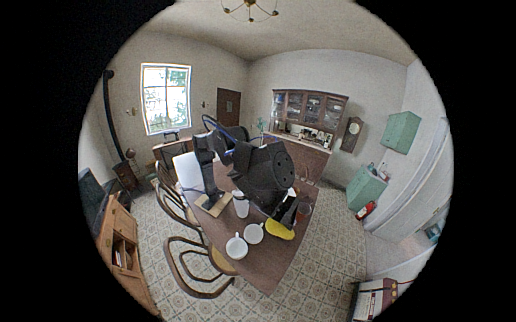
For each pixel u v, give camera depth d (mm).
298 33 766
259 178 123
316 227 1138
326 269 601
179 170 769
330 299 286
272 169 107
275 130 2605
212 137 168
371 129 1195
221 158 169
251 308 286
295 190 695
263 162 119
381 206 841
